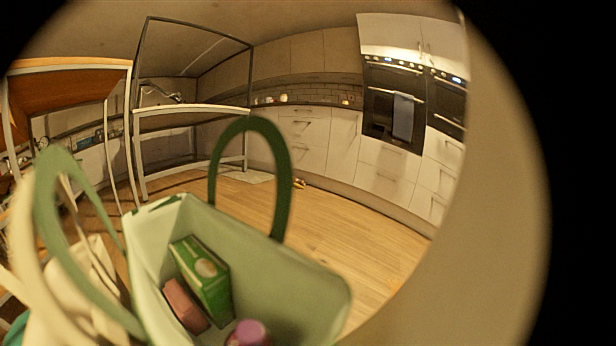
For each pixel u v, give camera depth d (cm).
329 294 13.7
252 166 202.3
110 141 143.1
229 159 159.7
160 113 81.6
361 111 81.5
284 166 14.7
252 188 134.6
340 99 122.7
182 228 34.5
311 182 154.2
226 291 29.3
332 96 127.0
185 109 95.8
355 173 111.9
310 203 112.9
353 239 74.9
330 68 84.0
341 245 70.4
